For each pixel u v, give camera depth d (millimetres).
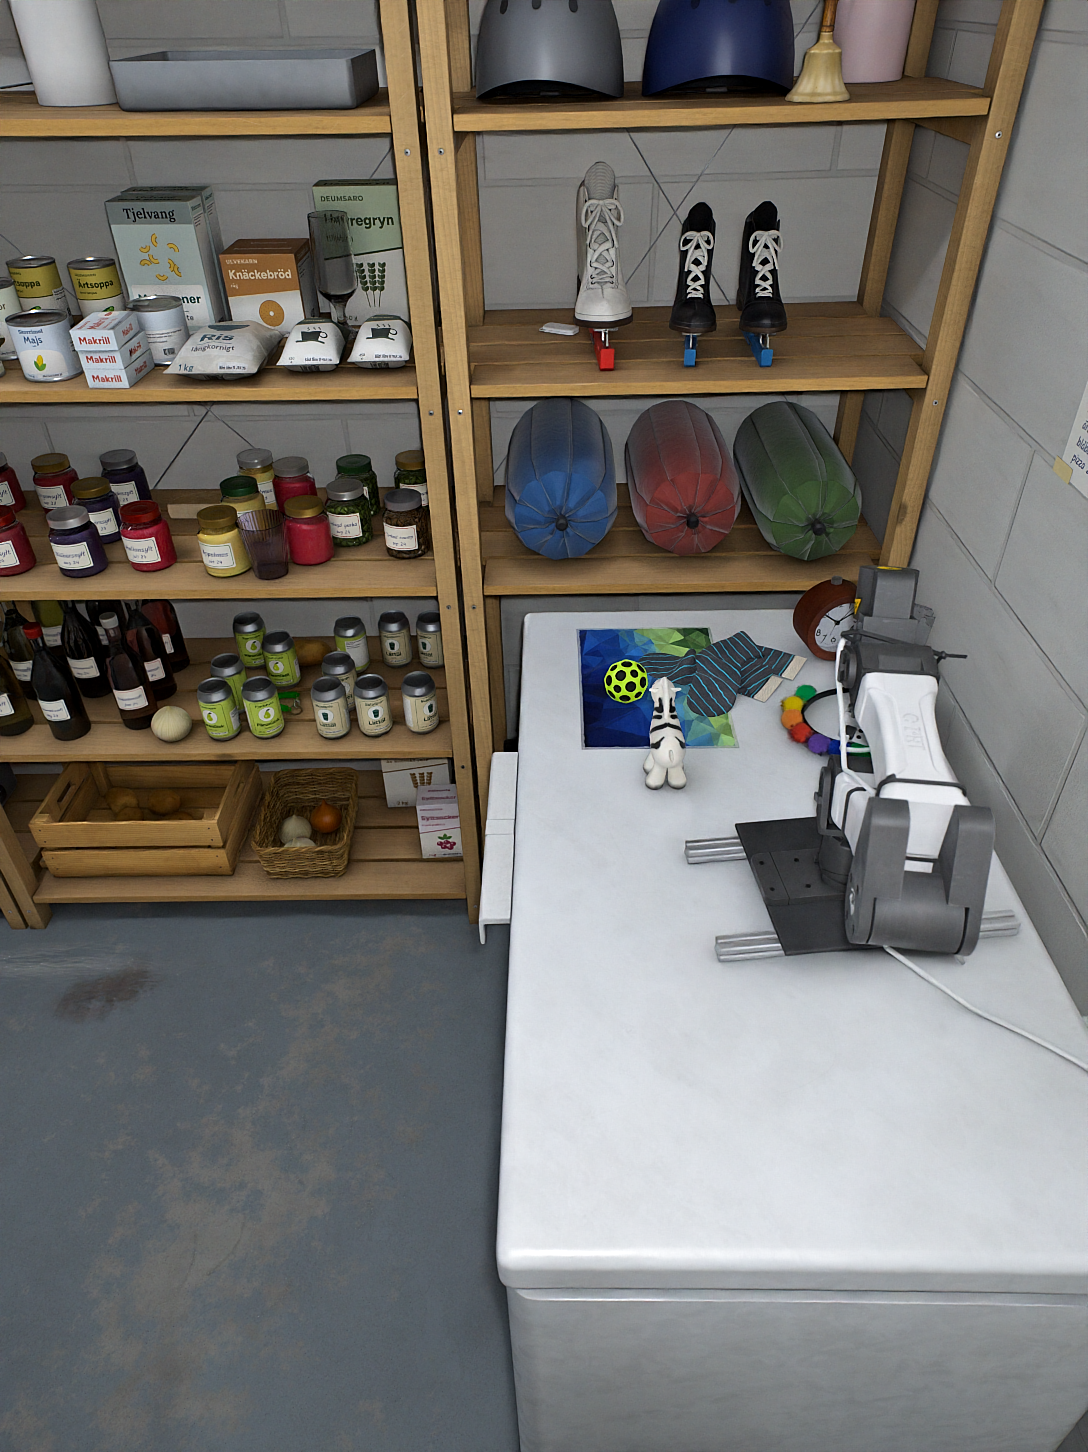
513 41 1277
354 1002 2026
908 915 758
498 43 1292
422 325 1411
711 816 1208
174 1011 2020
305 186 1701
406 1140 1782
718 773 1274
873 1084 912
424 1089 1863
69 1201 1711
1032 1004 980
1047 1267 789
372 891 2139
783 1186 838
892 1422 981
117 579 1712
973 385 1402
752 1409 967
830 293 1796
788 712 1337
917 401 1498
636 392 1467
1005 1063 928
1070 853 1149
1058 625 1170
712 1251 798
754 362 1521
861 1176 844
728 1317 847
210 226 1645
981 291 1377
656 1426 997
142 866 2161
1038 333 1216
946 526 1500
